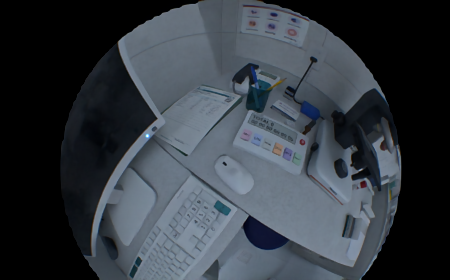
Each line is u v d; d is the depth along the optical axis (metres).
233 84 0.323
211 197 0.202
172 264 0.147
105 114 0.063
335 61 0.112
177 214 0.186
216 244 0.185
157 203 0.206
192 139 0.247
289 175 0.242
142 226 0.182
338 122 0.203
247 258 0.756
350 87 0.147
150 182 0.221
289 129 0.241
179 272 0.141
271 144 0.235
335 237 0.180
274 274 0.681
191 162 0.244
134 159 0.240
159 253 0.152
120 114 0.087
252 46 0.268
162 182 0.223
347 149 0.233
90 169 0.067
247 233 0.425
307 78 0.271
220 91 0.326
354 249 0.142
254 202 0.218
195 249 0.164
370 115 0.081
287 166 0.230
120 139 0.108
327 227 0.194
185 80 0.292
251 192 0.225
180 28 0.094
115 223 0.160
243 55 0.333
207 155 0.251
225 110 0.286
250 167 0.245
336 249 0.164
